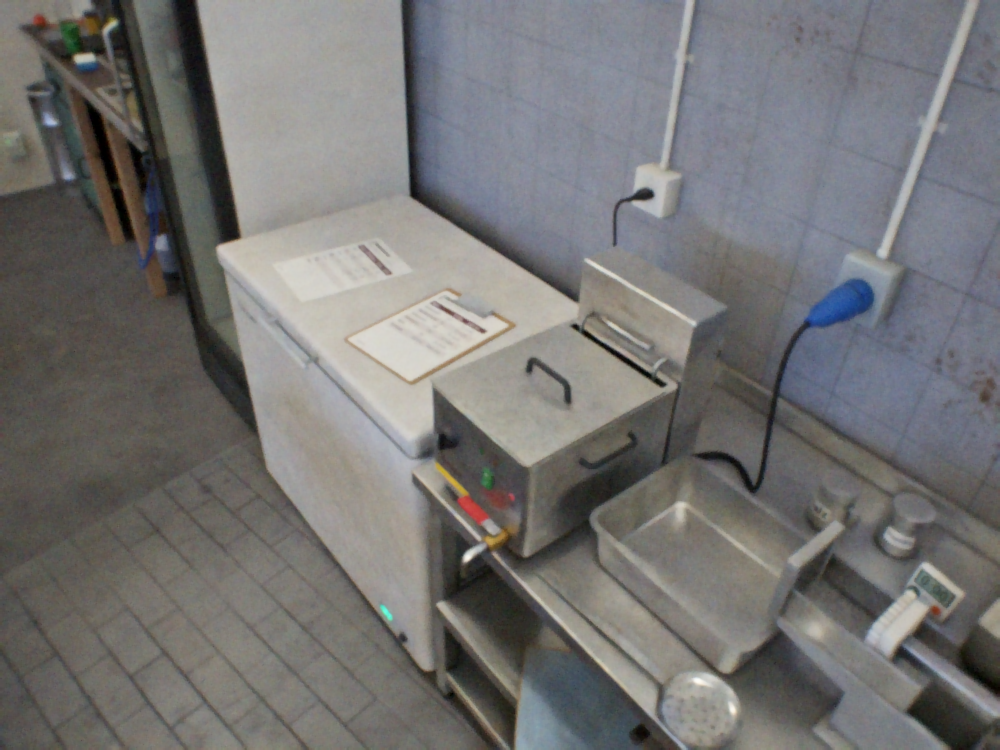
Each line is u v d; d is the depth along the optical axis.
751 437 1.558
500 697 1.792
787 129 1.369
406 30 2.189
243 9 1.828
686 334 1.251
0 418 2.703
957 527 1.352
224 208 2.051
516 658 1.542
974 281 1.207
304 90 2.029
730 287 1.605
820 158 1.339
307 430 1.967
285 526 2.362
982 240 1.175
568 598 1.225
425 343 1.685
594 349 1.370
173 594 2.148
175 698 1.902
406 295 1.849
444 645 1.771
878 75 1.208
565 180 1.890
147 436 2.659
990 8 1.051
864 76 1.226
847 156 1.298
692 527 1.359
